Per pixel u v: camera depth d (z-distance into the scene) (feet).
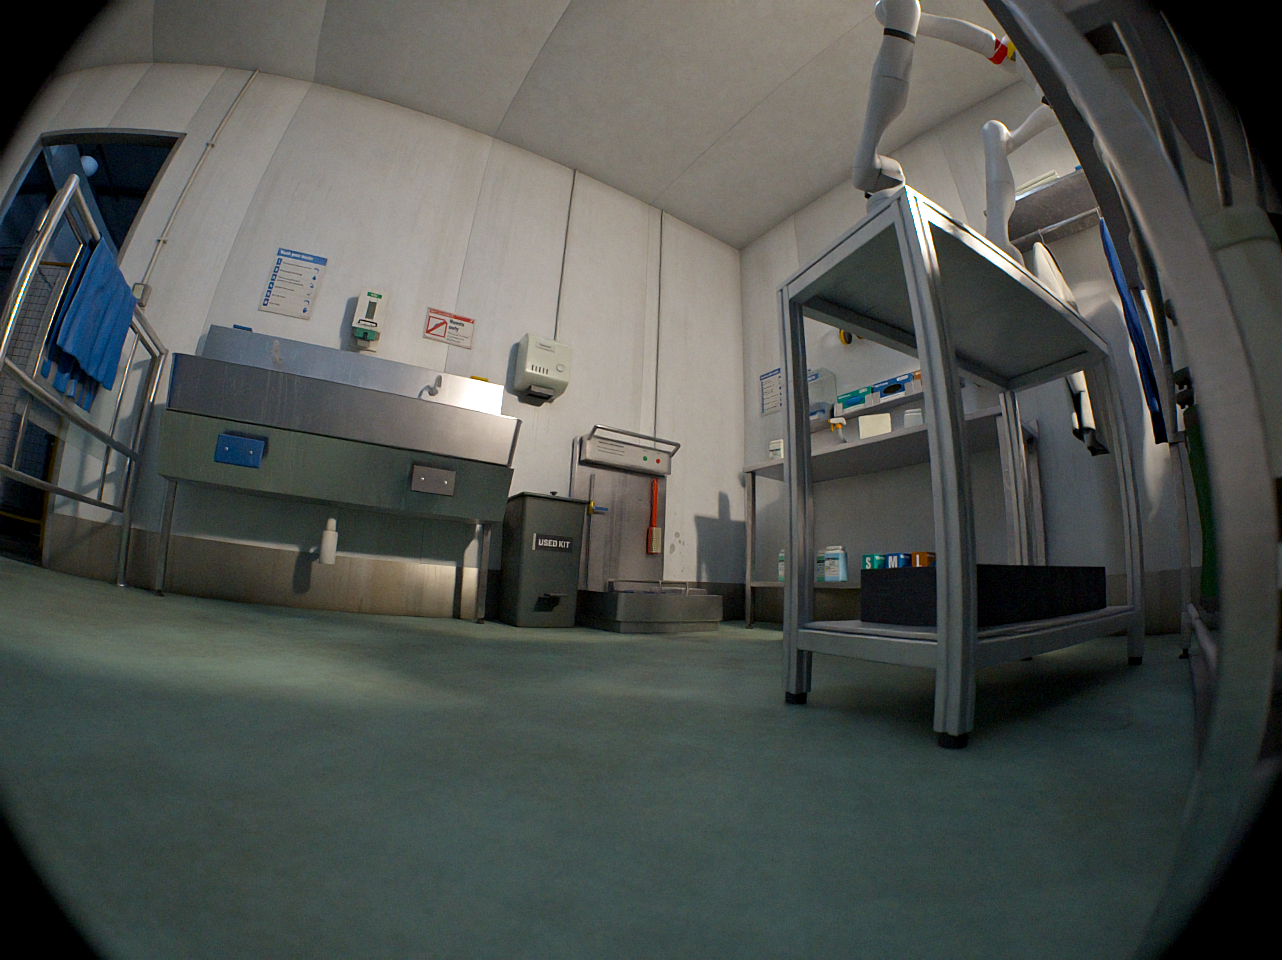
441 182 8.094
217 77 5.741
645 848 1.121
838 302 3.426
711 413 10.788
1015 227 5.657
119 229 18.657
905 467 7.756
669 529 9.731
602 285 9.706
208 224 5.826
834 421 8.546
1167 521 4.223
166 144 5.461
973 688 1.815
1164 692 1.872
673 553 9.701
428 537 7.286
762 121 8.152
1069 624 2.352
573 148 9.133
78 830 0.507
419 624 5.990
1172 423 2.697
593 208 9.876
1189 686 1.811
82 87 3.821
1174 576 4.040
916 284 2.229
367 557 6.759
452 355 7.867
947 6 4.921
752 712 2.590
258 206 6.292
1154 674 2.342
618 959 0.685
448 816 1.201
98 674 1.511
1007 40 2.376
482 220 8.457
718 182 9.904
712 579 10.143
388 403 5.826
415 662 3.452
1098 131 0.485
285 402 5.169
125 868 0.505
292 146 6.619
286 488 5.365
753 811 1.346
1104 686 2.365
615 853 1.090
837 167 9.040
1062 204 4.937
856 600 8.186
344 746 1.592
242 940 0.500
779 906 0.846
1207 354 0.382
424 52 6.644
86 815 0.581
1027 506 4.065
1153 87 0.600
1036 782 1.266
